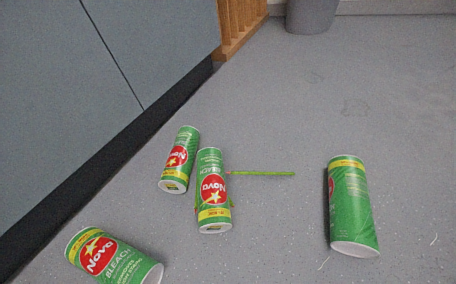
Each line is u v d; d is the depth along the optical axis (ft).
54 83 0.992
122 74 1.331
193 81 2.376
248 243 1.148
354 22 3.247
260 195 1.347
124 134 1.684
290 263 1.050
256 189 1.383
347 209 1.008
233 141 1.744
